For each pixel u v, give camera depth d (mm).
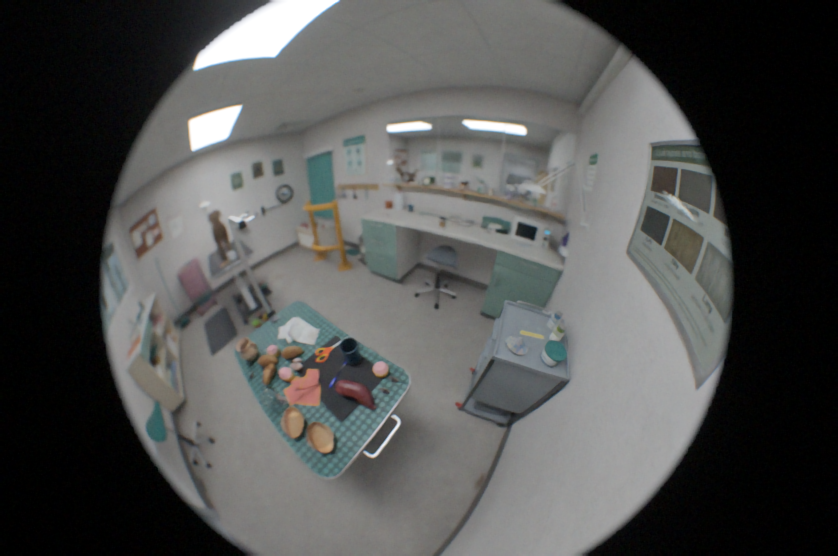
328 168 2766
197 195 1383
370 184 2531
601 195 692
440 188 1949
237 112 739
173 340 1064
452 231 1754
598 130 581
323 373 688
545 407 724
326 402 587
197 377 999
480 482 765
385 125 1915
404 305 2231
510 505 362
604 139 533
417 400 1325
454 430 1118
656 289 233
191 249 1577
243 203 2260
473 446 1002
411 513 599
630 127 235
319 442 453
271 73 482
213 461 417
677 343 113
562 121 978
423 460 936
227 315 1852
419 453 979
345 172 2649
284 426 451
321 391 621
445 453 975
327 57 565
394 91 1465
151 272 835
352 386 585
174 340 1092
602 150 596
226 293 2256
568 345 801
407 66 887
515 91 1031
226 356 1361
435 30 387
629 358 295
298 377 655
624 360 317
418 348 1744
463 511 592
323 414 547
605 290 574
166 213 913
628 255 412
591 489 125
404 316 2085
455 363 1608
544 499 246
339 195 2921
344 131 2226
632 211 386
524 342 811
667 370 121
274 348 703
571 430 409
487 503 513
